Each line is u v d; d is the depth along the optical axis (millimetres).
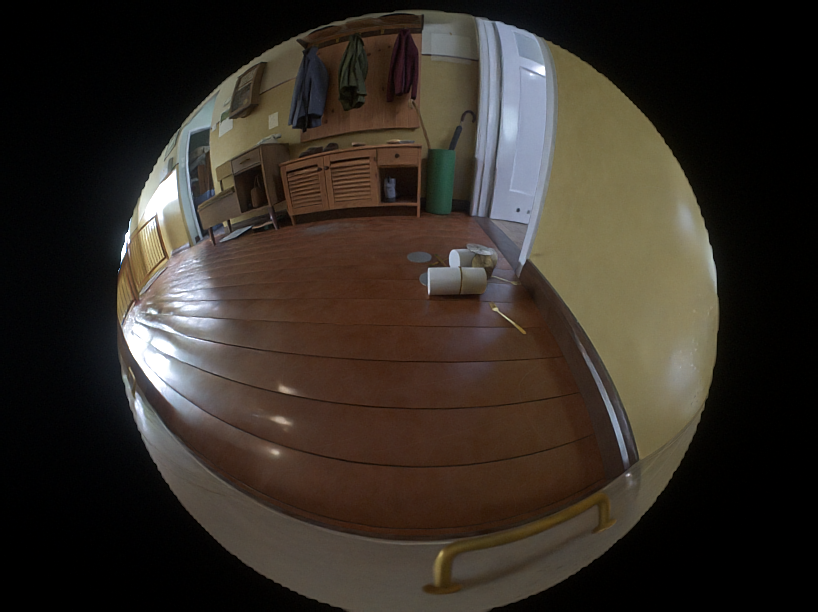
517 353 452
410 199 1328
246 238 1204
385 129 1087
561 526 84
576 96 183
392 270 726
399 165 1048
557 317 478
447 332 503
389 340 480
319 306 569
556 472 238
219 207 992
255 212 1427
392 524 197
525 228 1280
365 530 184
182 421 219
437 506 222
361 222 1204
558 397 356
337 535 119
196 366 354
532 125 847
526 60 420
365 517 202
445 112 989
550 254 523
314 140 1084
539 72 480
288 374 390
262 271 751
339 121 986
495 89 713
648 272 192
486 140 995
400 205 1231
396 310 562
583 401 338
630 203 200
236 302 582
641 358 207
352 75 636
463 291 581
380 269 732
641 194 162
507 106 773
